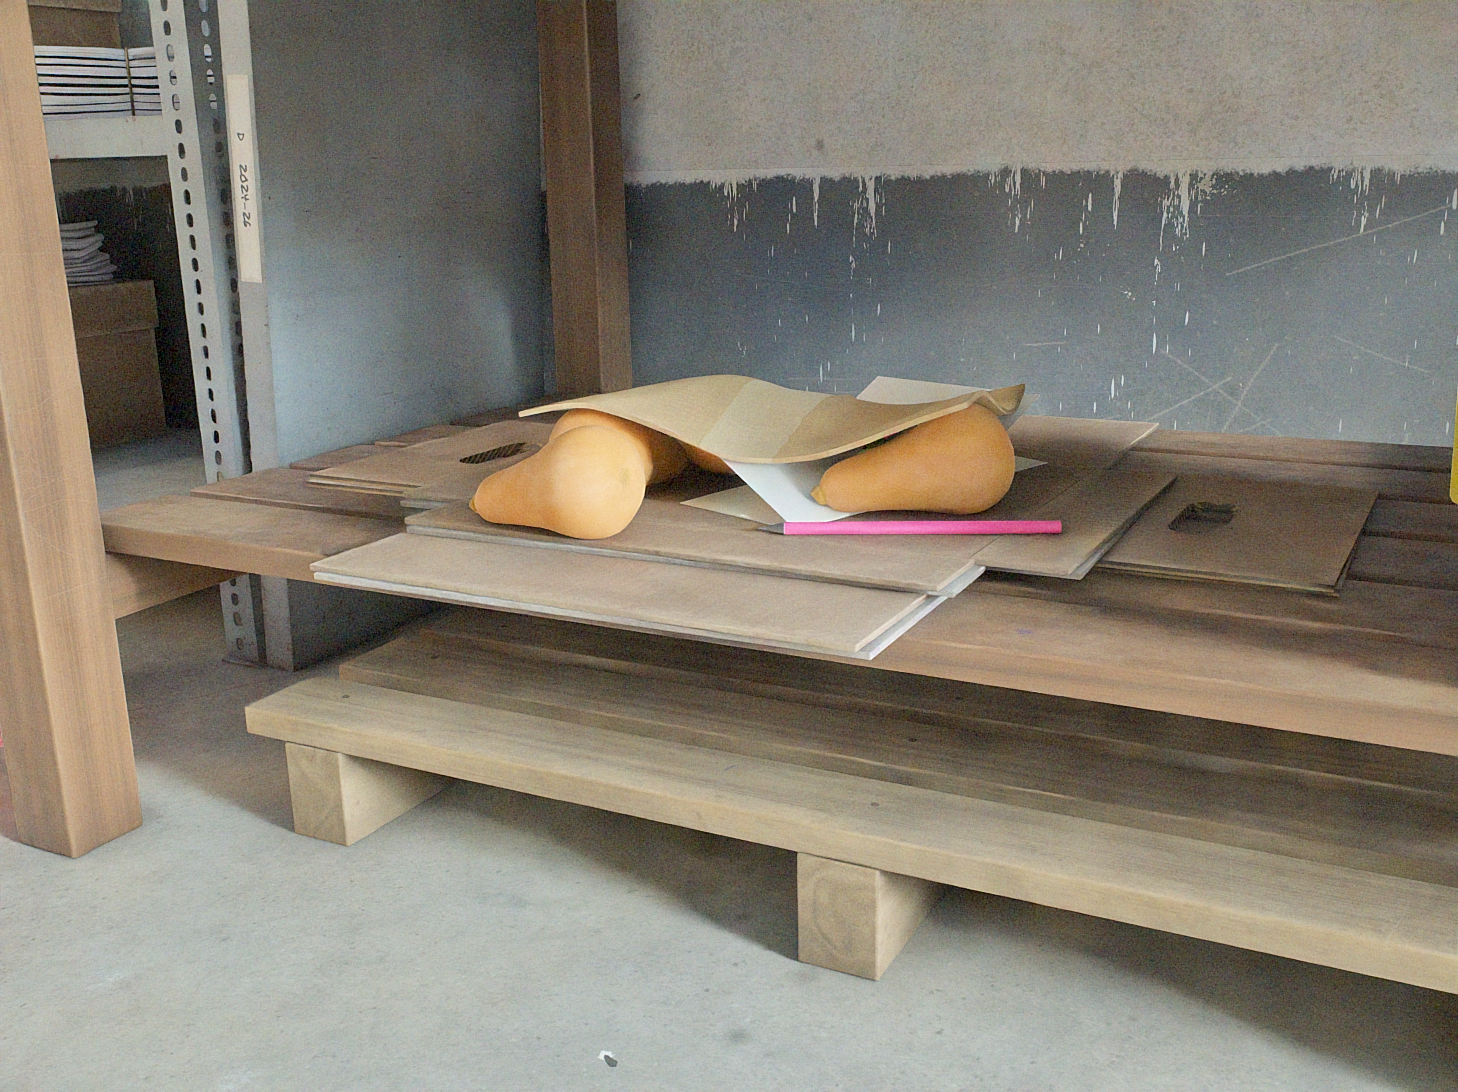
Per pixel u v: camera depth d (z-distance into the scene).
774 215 1.476
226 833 1.020
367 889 0.936
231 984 0.831
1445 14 1.157
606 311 1.492
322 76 1.261
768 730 0.944
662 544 0.838
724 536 0.853
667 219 1.536
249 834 1.018
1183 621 0.730
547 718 1.005
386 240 1.364
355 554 0.865
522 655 1.125
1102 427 1.199
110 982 0.836
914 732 0.934
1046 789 0.846
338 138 1.289
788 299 1.491
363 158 1.320
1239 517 0.898
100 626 0.983
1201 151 1.268
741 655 1.087
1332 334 1.253
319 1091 0.732
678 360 1.571
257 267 1.240
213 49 1.239
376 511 1.008
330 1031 0.783
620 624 0.800
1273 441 1.165
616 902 0.912
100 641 0.984
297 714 0.992
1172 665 0.668
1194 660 0.674
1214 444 1.159
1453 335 1.209
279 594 1.326
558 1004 0.803
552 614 0.821
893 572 0.771
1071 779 0.859
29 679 0.959
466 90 1.433
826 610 0.735
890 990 0.808
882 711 0.988
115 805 1.009
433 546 0.878
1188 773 0.863
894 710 0.983
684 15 1.470
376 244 1.353
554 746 0.927
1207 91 1.254
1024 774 0.867
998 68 1.334
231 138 1.219
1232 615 0.742
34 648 0.948
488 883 0.940
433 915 0.901
